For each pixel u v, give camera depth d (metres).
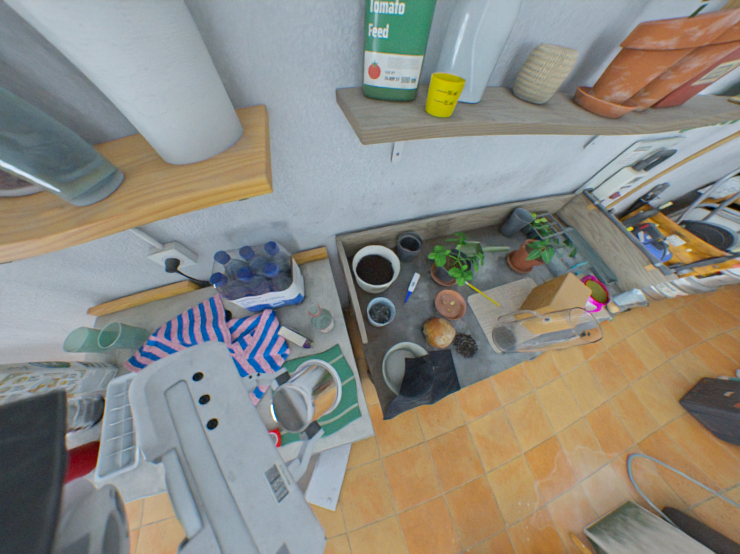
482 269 0.707
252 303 0.495
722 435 1.078
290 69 0.237
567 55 0.215
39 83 0.174
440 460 1.074
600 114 0.283
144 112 0.137
